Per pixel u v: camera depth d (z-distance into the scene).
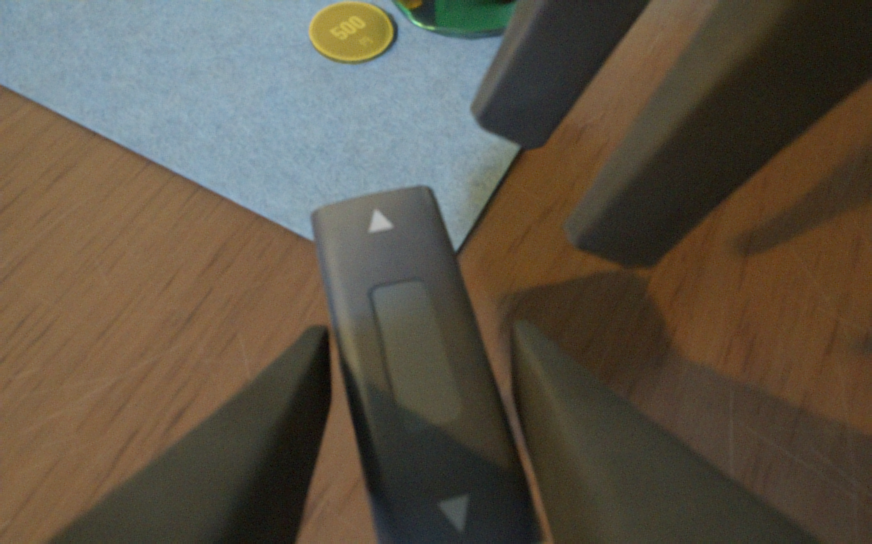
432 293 0.119
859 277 0.195
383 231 0.126
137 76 0.212
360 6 0.230
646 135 0.082
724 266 0.194
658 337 0.182
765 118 0.081
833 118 0.225
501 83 0.112
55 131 0.202
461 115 0.212
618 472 0.071
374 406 0.110
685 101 0.079
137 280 0.180
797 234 0.201
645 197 0.086
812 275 0.194
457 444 0.106
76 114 0.203
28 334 0.171
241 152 0.200
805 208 0.206
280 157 0.200
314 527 0.153
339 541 0.152
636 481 0.069
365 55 0.219
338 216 0.128
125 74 0.212
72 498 0.153
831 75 0.078
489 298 0.184
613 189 0.085
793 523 0.062
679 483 0.069
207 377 0.169
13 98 0.207
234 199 0.193
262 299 0.180
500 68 0.112
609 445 0.077
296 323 0.177
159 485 0.070
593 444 0.078
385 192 0.131
